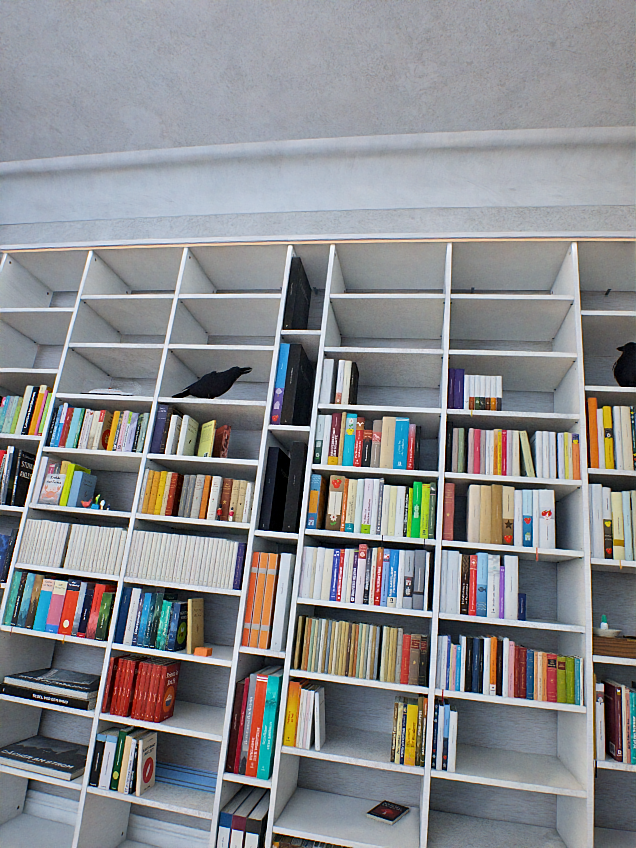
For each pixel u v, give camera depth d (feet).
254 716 6.187
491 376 6.911
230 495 7.120
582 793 5.361
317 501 6.822
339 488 6.805
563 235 7.125
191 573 6.797
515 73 7.413
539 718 6.814
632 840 5.921
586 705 5.606
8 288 9.019
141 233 10.324
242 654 6.533
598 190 8.808
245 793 6.547
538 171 8.904
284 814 6.088
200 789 6.530
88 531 7.210
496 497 6.437
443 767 5.698
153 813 7.259
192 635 6.596
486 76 7.514
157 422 7.522
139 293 9.904
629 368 6.752
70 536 7.235
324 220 9.668
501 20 6.711
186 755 7.416
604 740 5.513
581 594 6.056
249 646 6.435
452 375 6.984
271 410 7.301
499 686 5.846
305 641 6.343
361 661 6.159
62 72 8.111
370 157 9.188
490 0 6.485
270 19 7.030
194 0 6.862
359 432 6.975
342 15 6.883
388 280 8.644
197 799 6.233
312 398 8.684
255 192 9.956
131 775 6.204
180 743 7.477
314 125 8.705
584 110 7.851
